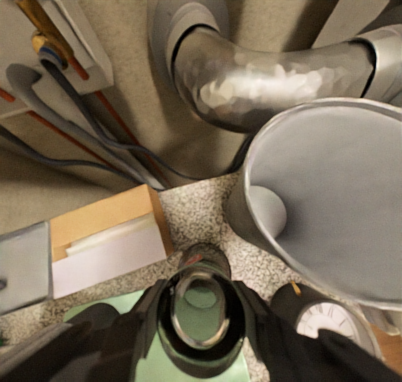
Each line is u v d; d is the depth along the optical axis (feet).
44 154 1.405
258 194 0.738
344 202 0.427
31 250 0.784
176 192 0.799
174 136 1.612
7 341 0.688
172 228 0.748
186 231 0.737
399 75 0.452
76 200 1.825
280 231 0.681
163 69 0.793
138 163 1.774
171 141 1.684
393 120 0.285
